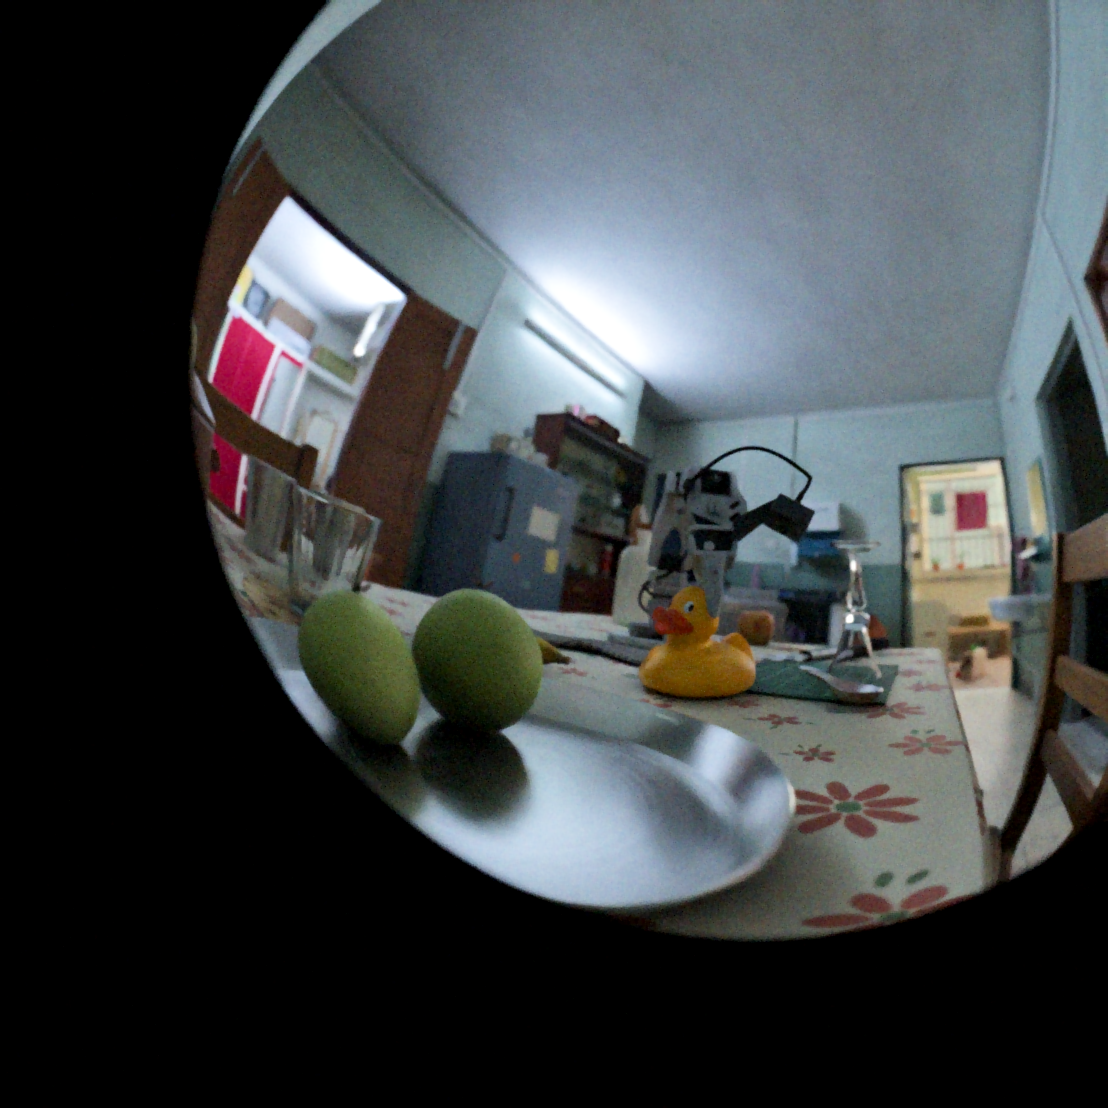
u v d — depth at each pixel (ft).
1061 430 7.963
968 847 0.252
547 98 5.510
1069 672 1.210
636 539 2.898
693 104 5.675
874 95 5.324
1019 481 10.338
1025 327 8.718
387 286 9.806
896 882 0.210
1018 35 4.094
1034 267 7.439
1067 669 1.245
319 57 3.545
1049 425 8.124
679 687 1.001
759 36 4.718
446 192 7.062
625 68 5.152
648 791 0.436
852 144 6.093
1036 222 6.820
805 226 7.705
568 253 8.673
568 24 4.490
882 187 6.751
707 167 6.689
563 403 10.143
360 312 11.041
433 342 6.656
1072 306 5.796
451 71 4.849
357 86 4.560
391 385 5.871
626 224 7.903
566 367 10.369
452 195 7.143
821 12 4.356
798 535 1.431
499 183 6.959
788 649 2.234
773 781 0.416
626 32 4.668
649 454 16.256
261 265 8.323
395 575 5.175
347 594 0.348
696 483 1.524
